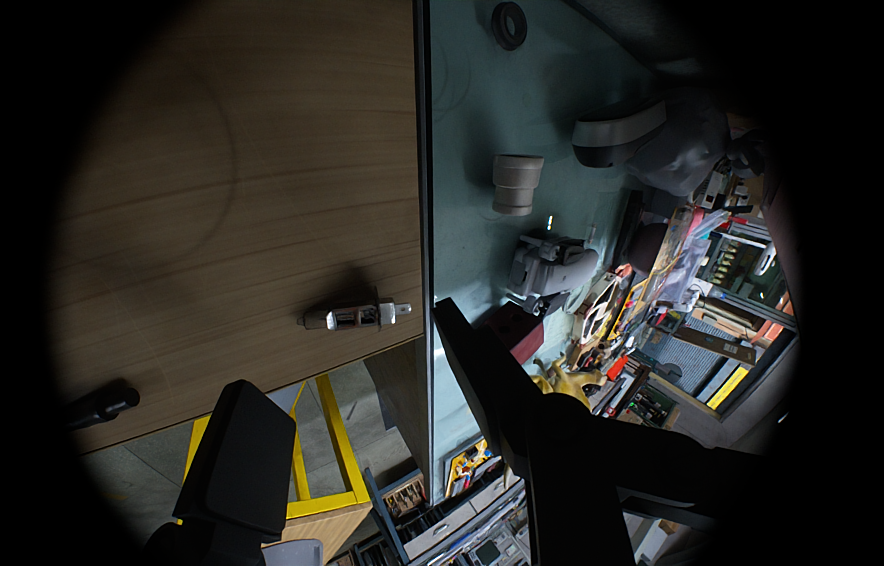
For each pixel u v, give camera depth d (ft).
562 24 0.573
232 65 0.186
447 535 4.499
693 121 0.689
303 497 2.239
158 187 0.198
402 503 5.919
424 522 9.290
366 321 0.373
